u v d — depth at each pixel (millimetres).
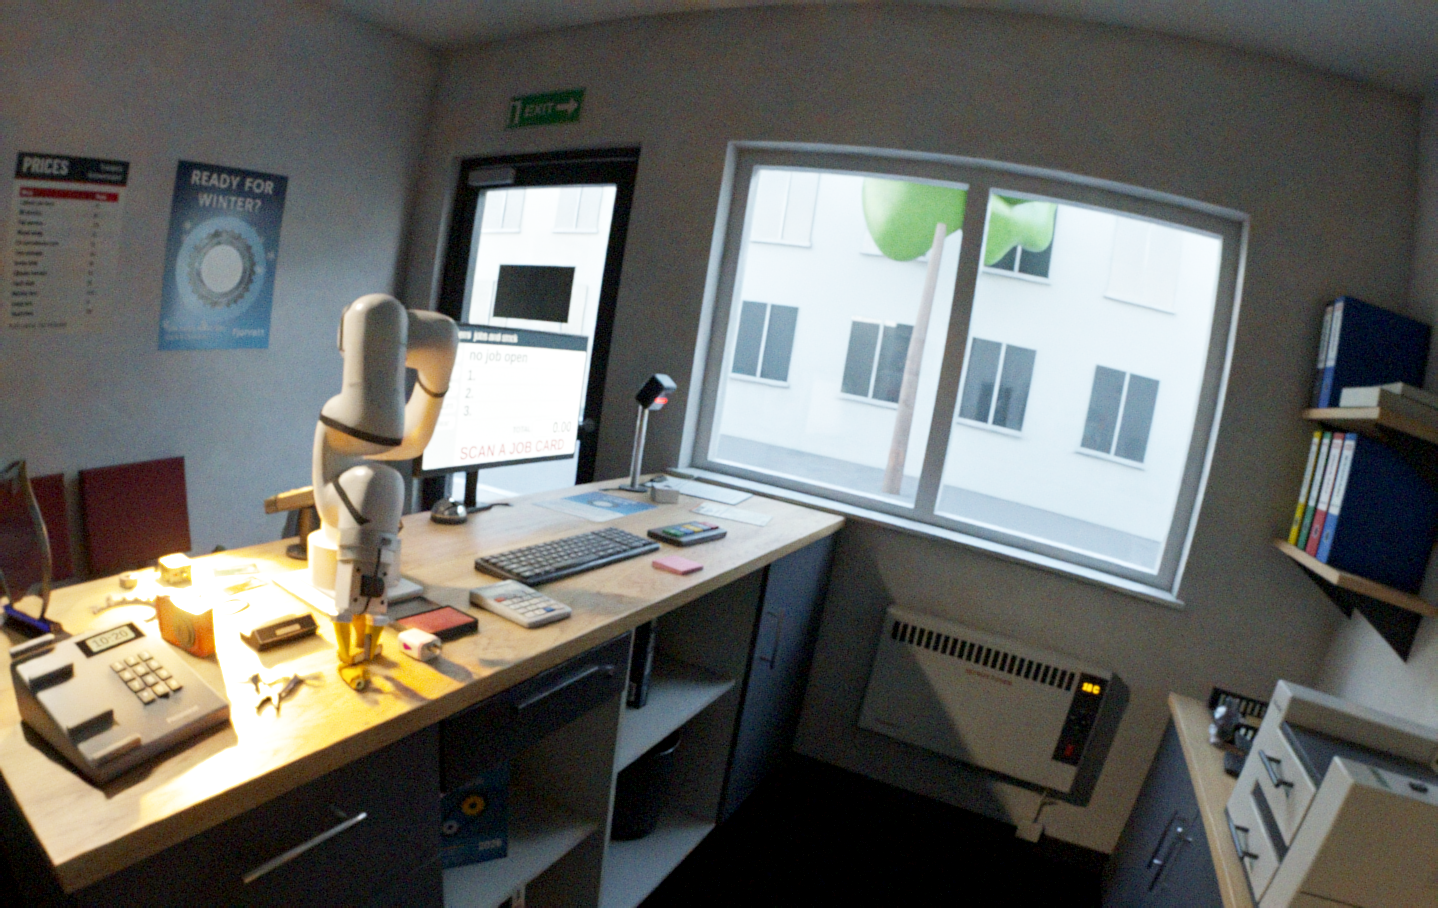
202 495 2467
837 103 2077
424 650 938
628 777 1852
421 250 2984
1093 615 2063
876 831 2338
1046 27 1711
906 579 2322
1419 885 700
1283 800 956
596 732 1405
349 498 833
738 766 2072
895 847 2259
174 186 1944
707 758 2050
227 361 2403
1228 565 1835
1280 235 1556
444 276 3030
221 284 2266
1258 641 1822
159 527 2244
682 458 2625
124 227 1838
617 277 2640
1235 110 1517
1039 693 2091
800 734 2604
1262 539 1770
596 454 2762
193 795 577
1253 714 1859
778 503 2384
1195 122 1589
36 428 1775
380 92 2549
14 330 1604
